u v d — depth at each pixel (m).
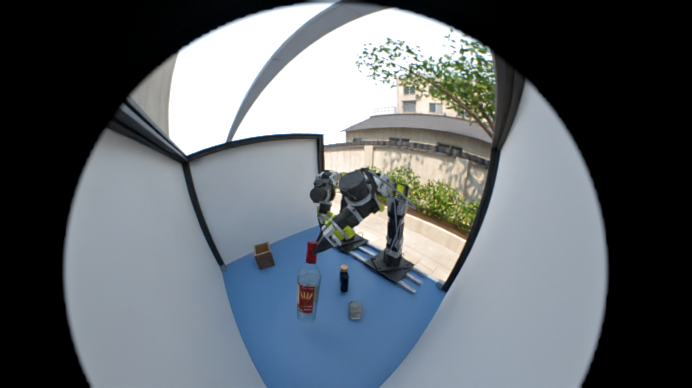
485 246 0.230
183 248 0.322
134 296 0.076
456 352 0.108
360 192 0.315
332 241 0.336
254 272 0.870
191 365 0.139
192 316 0.233
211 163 0.544
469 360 0.073
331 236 0.362
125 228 0.068
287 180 0.941
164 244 0.202
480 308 0.115
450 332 0.179
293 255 0.994
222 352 0.284
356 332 0.582
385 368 0.460
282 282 0.804
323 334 0.578
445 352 0.139
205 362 0.184
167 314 0.144
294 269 0.885
